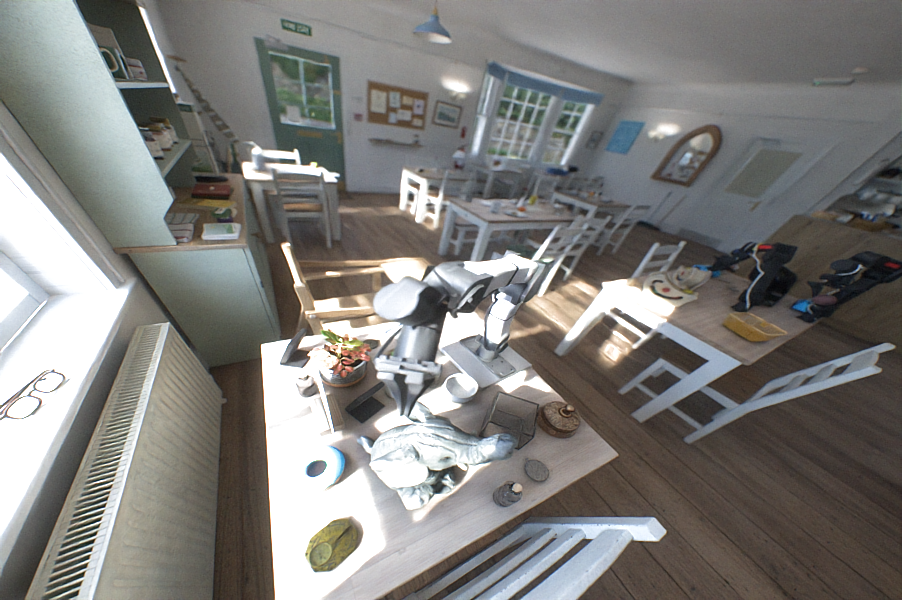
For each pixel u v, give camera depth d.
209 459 0.956
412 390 0.370
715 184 4.949
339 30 3.435
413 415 0.526
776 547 1.155
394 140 4.586
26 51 0.628
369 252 2.945
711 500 1.279
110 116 0.744
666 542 1.114
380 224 3.705
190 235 1.075
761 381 1.430
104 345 0.705
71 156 0.765
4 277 0.704
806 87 3.915
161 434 0.706
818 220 2.960
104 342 0.709
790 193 4.265
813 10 2.207
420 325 0.386
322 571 0.444
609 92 5.608
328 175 2.801
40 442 0.505
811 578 1.082
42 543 0.504
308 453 0.566
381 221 3.810
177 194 1.452
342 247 2.955
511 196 5.721
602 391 1.751
